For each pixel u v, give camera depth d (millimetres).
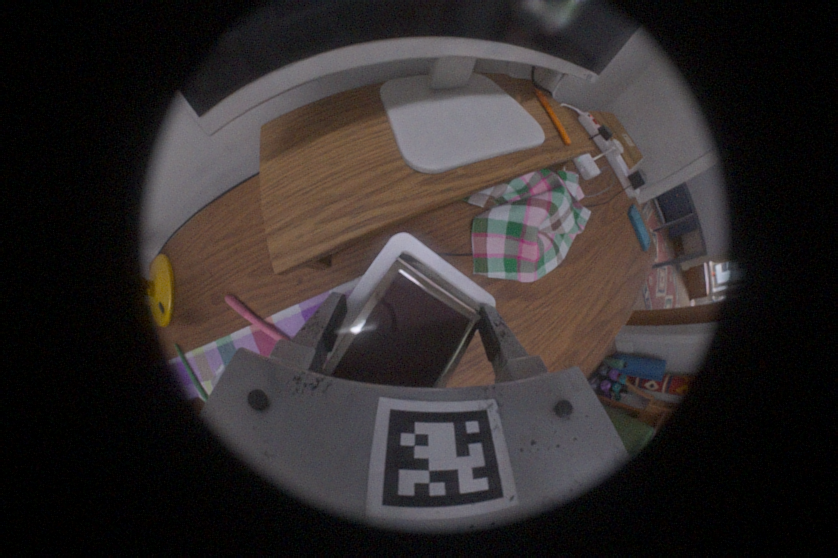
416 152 170
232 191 228
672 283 1505
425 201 172
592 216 346
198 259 183
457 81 200
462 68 181
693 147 305
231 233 212
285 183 153
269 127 166
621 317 296
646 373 644
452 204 288
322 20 52
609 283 310
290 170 158
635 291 324
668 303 1379
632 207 380
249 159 236
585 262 309
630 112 559
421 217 275
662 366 545
